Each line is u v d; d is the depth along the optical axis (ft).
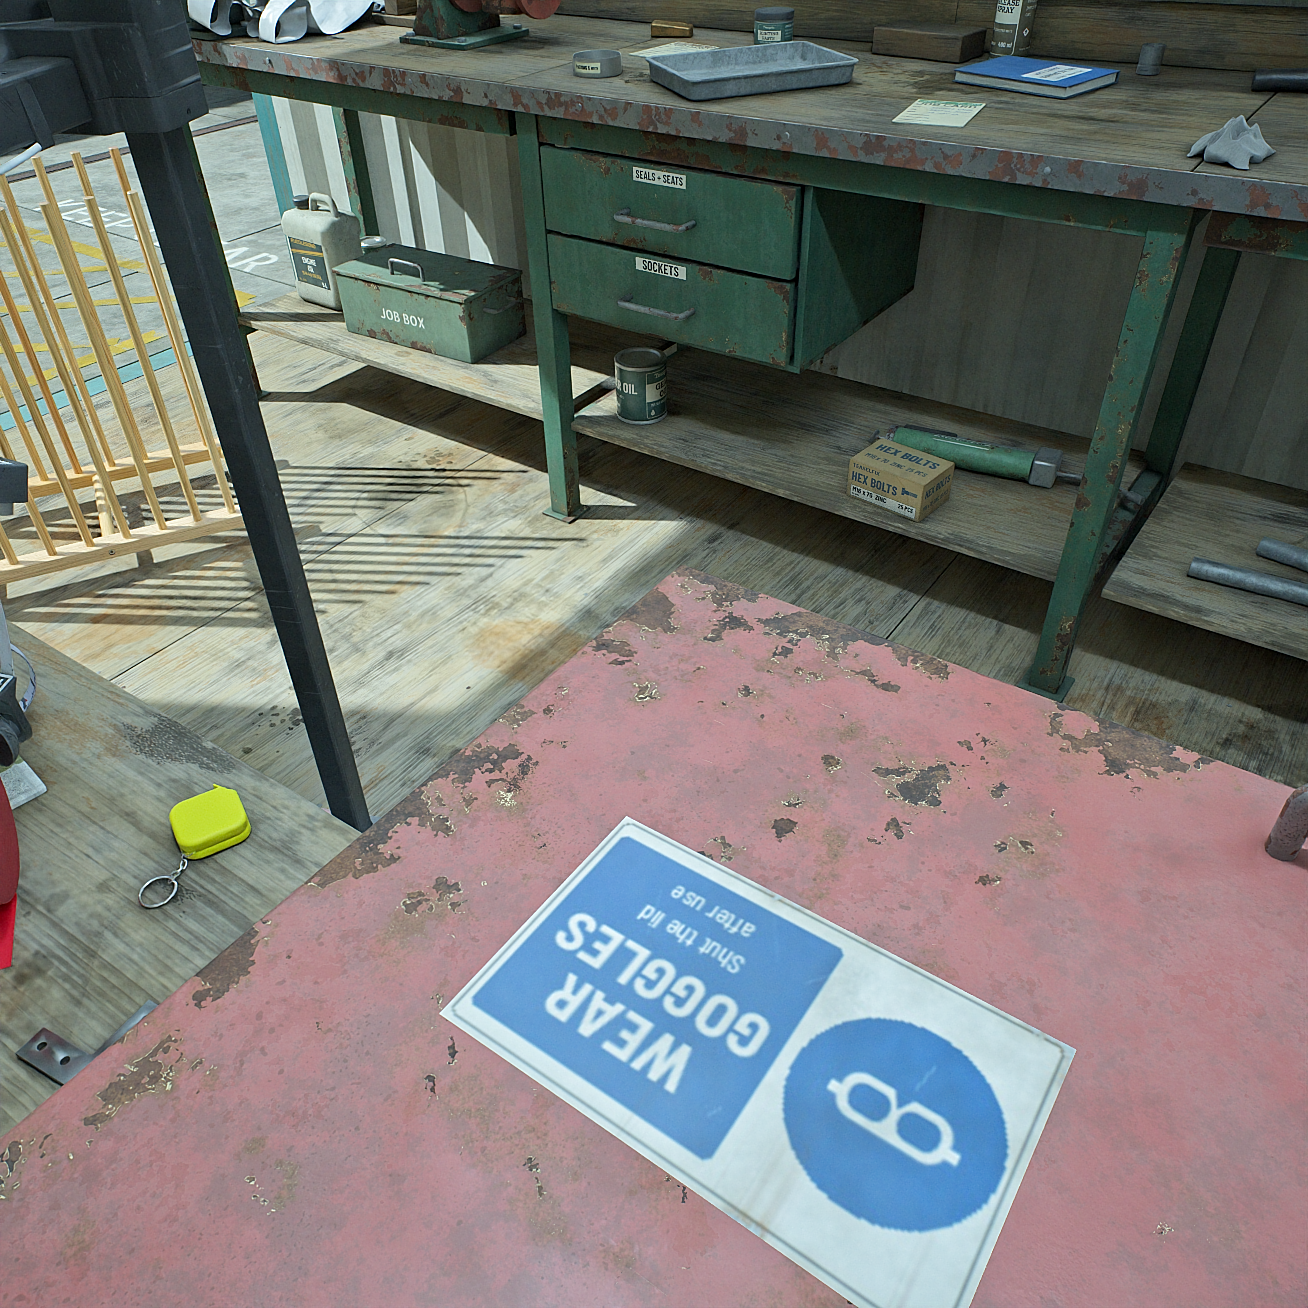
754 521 8.002
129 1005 2.172
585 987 1.357
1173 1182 1.158
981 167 4.948
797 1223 1.130
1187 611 5.767
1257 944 1.388
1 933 2.318
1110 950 1.384
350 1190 1.170
